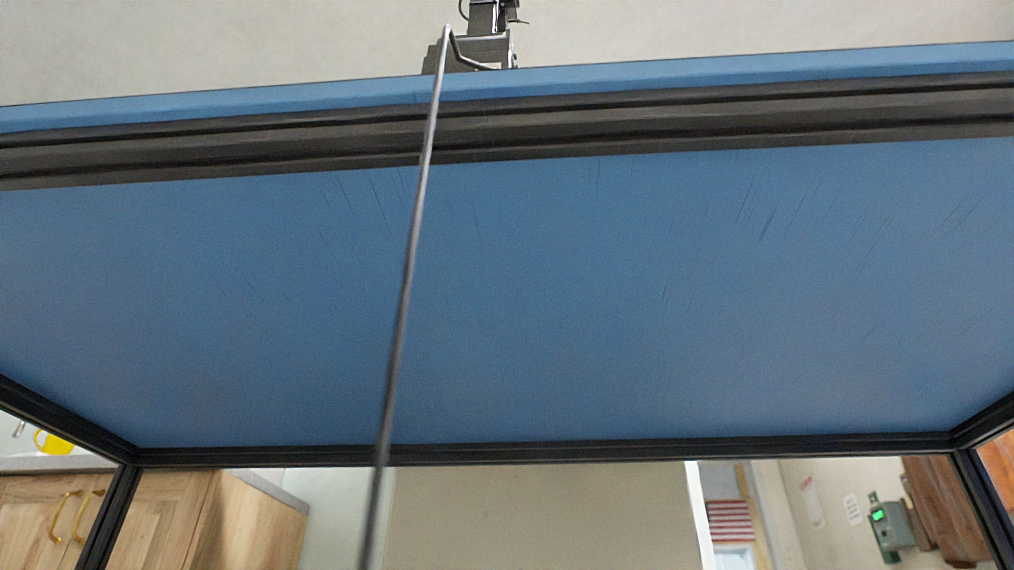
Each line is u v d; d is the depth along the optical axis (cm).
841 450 101.4
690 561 109.6
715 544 932.5
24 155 42.8
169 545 137.7
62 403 92.9
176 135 43.8
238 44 225.2
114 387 87.4
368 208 52.9
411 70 235.6
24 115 44.5
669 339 73.8
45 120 44.2
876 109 39.0
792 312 68.1
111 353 77.7
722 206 52.5
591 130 40.7
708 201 51.9
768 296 65.2
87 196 51.5
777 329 71.5
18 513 147.6
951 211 52.8
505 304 66.8
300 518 190.1
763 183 50.0
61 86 241.3
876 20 216.0
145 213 53.4
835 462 400.8
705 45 225.5
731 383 85.1
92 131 44.0
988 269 60.5
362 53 228.9
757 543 925.9
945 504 265.0
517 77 42.1
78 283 63.3
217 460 109.1
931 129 40.4
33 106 45.2
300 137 41.4
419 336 73.3
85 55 228.9
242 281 63.0
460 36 61.6
